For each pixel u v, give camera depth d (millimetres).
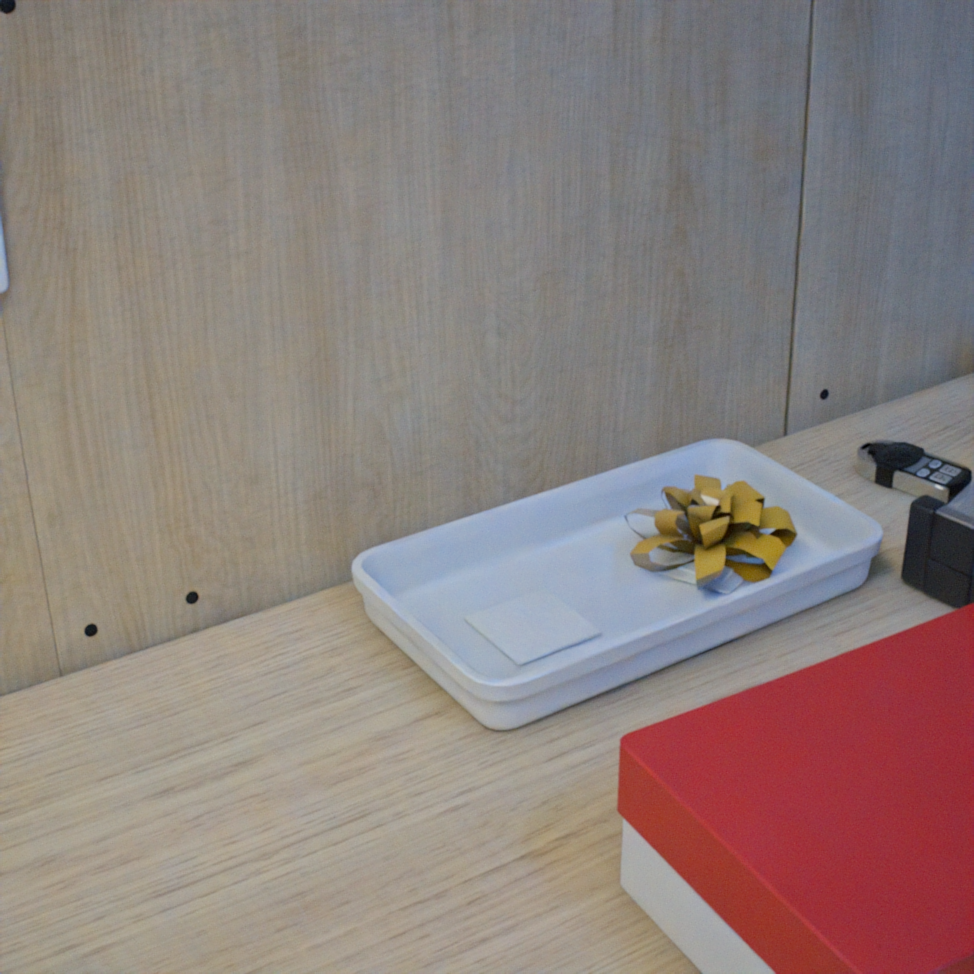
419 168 740
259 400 744
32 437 687
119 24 632
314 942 577
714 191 845
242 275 712
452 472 824
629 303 844
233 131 681
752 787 543
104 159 653
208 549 761
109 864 614
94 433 703
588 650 689
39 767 667
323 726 693
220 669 732
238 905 594
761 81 832
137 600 750
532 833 630
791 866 508
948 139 930
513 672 723
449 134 741
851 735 568
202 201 686
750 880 509
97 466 710
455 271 775
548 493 811
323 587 809
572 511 821
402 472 807
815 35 839
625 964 566
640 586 785
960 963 469
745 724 575
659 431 894
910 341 983
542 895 599
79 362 685
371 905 595
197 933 581
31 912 589
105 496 719
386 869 612
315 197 716
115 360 694
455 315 785
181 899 597
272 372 741
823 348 941
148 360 703
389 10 697
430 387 795
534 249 795
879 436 930
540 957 570
